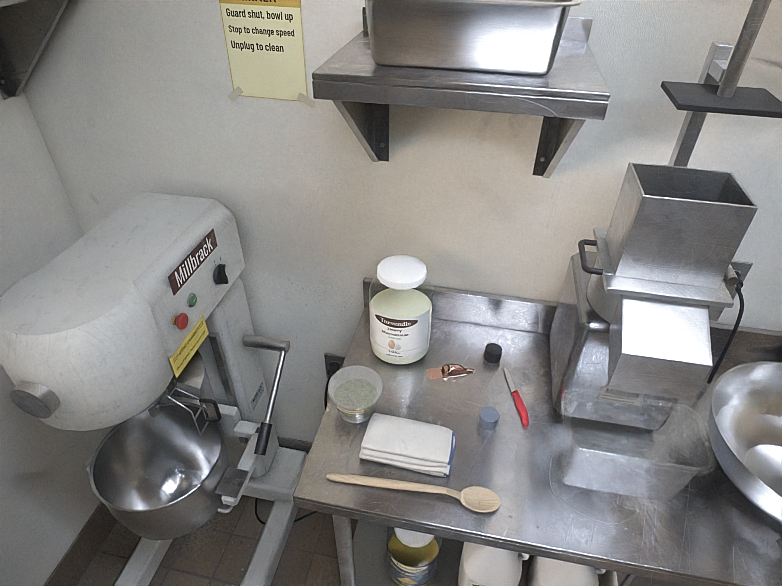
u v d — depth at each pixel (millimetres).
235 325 1417
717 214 798
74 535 1666
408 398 1193
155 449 1544
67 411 958
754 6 675
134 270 1027
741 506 984
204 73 1148
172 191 1371
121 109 1248
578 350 1009
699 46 922
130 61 1166
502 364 1281
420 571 1379
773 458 1067
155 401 1159
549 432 1120
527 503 989
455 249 1301
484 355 1295
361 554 1543
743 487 923
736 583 873
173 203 1249
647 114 1012
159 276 1047
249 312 1498
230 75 1139
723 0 873
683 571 888
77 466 1641
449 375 1245
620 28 931
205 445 1573
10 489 1393
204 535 1834
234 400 1517
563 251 1241
